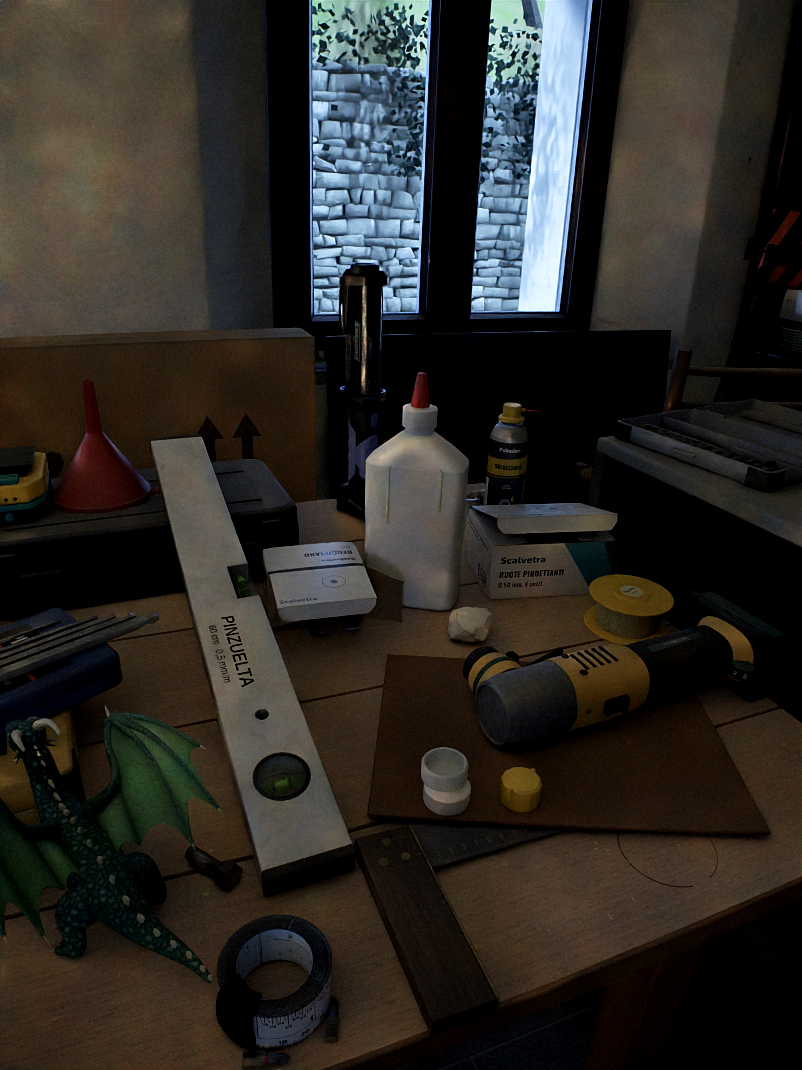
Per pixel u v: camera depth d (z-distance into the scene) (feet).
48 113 5.163
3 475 2.477
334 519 3.404
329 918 1.492
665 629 2.600
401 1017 1.305
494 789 1.811
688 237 7.794
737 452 2.830
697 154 7.465
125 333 5.858
